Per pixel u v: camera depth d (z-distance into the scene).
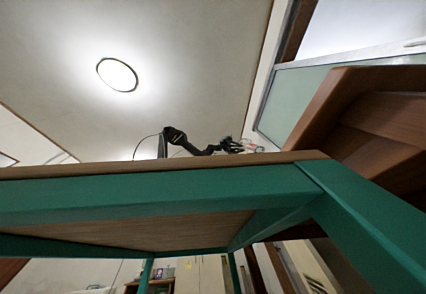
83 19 1.170
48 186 0.079
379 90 0.107
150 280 1.566
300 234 0.578
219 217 0.203
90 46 1.314
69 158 2.474
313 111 0.127
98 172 0.089
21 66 1.404
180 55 1.418
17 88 1.566
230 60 1.483
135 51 1.367
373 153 0.109
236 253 1.979
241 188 0.072
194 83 1.650
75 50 1.330
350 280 0.685
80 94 1.665
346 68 0.096
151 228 0.233
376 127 0.099
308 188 0.071
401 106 0.086
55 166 0.095
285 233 0.582
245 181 0.077
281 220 0.120
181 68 1.513
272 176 0.080
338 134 0.136
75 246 0.288
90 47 1.320
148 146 2.471
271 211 0.136
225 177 0.081
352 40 1.412
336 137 0.138
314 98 0.125
